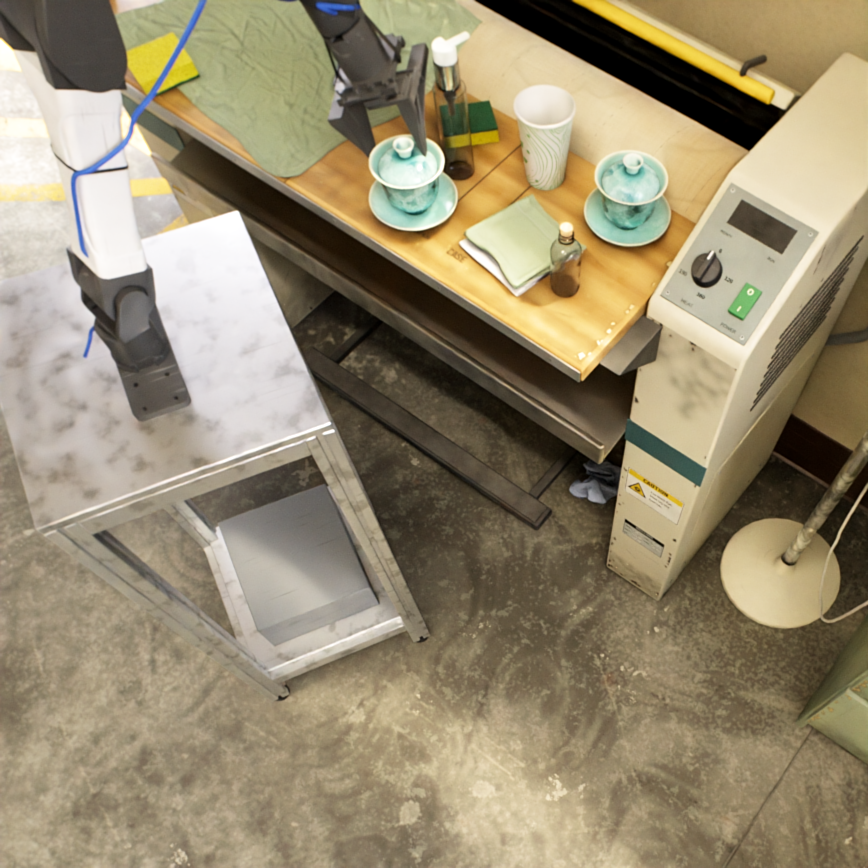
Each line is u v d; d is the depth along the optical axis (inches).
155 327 40.07
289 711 70.23
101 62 29.22
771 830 68.74
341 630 66.86
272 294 42.89
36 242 86.32
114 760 68.09
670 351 43.85
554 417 51.81
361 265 56.78
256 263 43.56
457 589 74.91
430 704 71.03
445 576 75.30
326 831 66.96
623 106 44.72
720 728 71.56
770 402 56.83
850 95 42.85
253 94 45.82
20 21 28.33
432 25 46.64
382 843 66.84
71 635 71.62
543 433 81.19
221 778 68.02
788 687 73.19
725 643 74.36
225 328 42.01
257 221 56.10
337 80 38.05
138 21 47.14
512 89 45.76
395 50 37.36
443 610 74.12
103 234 34.15
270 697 68.60
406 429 73.18
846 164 41.05
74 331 41.52
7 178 88.98
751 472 72.71
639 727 71.22
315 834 66.83
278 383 41.00
